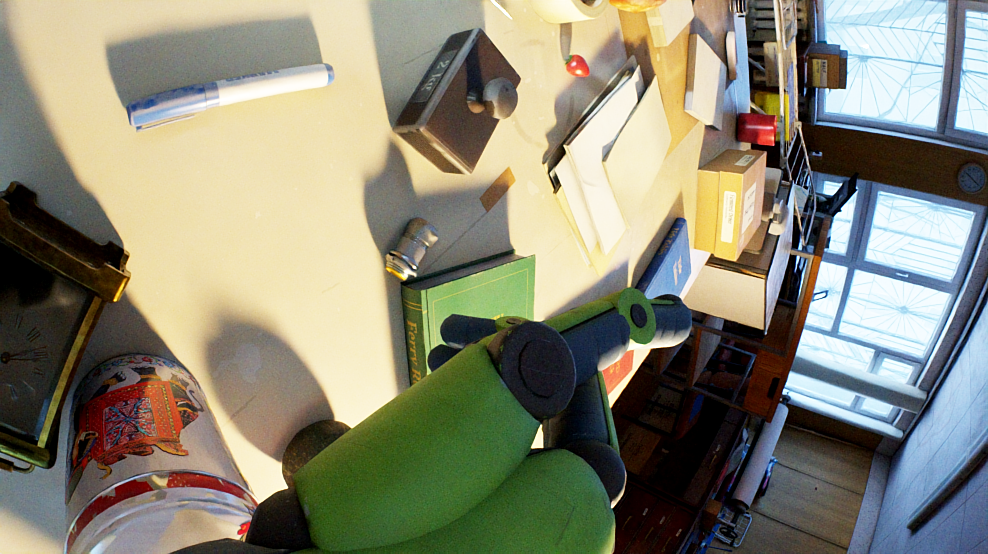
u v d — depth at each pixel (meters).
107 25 0.162
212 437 0.186
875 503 3.992
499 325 0.160
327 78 0.260
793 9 1.442
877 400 4.045
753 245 1.193
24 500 0.162
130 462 0.132
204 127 0.223
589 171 0.493
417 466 0.062
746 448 5.341
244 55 0.228
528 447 0.078
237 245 0.257
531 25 0.400
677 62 0.663
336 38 0.269
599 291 0.622
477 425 0.071
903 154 2.760
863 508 4.025
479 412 0.073
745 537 4.436
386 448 0.064
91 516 0.105
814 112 3.149
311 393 0.322
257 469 0.297
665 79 0.640
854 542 3.760
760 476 2.581
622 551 2.327
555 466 0.076
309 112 0.271
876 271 3.599
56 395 0.140
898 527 3.045
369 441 0.065
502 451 0.070
